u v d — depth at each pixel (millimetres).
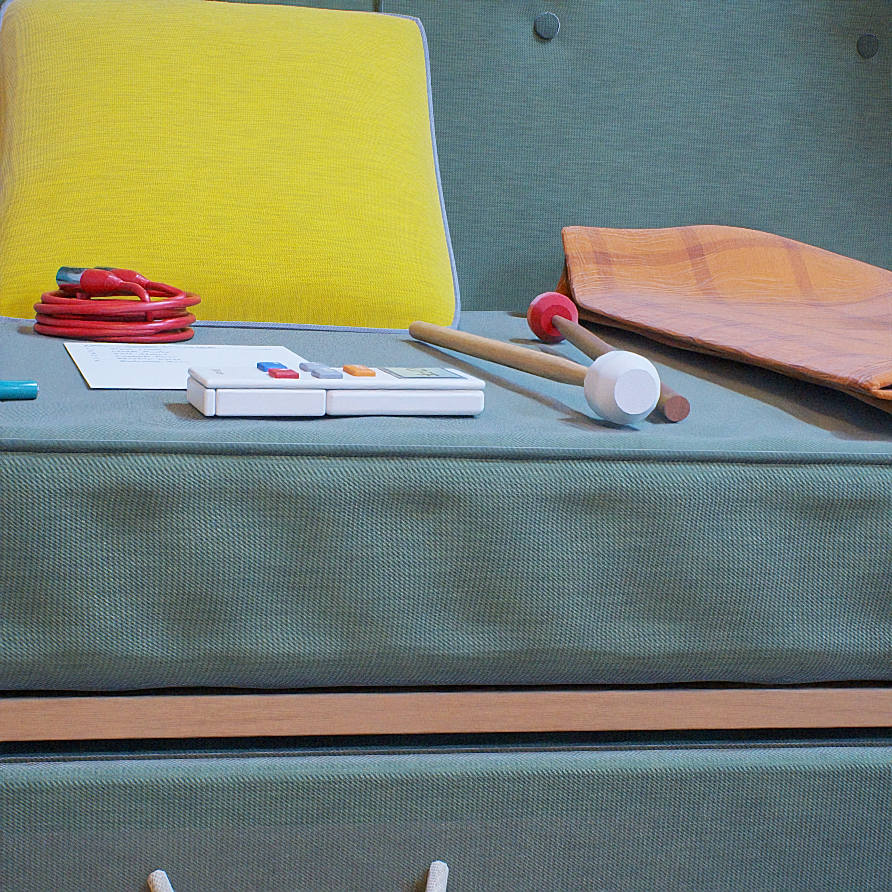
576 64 1552
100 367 996
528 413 912
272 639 813
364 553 813
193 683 816
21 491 778
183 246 1262
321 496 803
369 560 814
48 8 1403
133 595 797
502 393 985
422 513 817
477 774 839
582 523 834
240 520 800
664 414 903
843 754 881
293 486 801
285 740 869
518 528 825
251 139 1321
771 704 888
